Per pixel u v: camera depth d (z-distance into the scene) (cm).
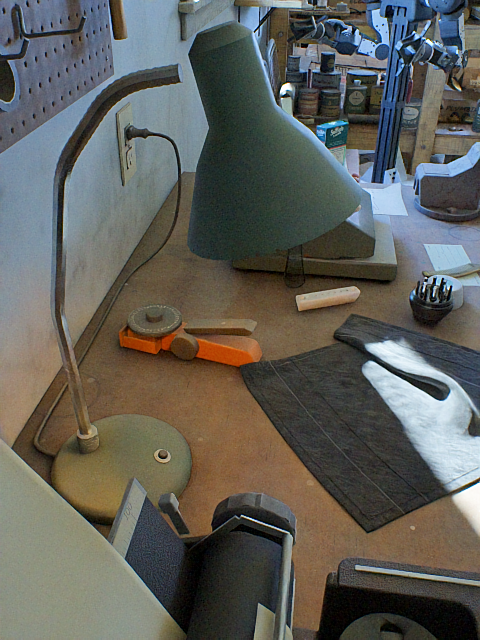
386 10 215.0
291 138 43.4
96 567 24.1
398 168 242.2
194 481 66.2
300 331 90.4
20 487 22.7
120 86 44.7
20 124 61.2
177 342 82.7
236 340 82.9
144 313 86.5
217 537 29.5
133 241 111.5
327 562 58.2
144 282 101.8
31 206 70.4
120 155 99.3
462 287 96.5
